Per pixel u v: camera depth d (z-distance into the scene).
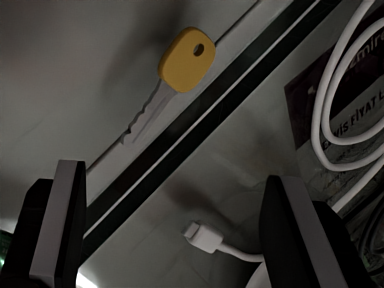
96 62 0.167
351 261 0.093
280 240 0.103
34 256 0.093
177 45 0.163
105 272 0.215
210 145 0.216
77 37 0.159
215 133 0.215
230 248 0.229
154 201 0.212
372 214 0.306
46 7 0.149
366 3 0.209
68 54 0.160
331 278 0.086
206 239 0.213
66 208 0.104
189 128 0.203
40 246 0.095
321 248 0.092
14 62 0.151
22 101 0.158
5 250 0.149
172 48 0.163
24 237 0.102
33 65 0.155
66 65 0.161
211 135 0.214
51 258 0.092
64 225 0.100
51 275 0.089
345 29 0.212
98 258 0.209
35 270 0.090
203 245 0.213
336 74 0.221
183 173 0.215
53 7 0.150
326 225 0.102
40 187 0.116
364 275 0.090
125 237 0.212
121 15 0.164
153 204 0.213
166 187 0.213
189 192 0.222
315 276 0.086
